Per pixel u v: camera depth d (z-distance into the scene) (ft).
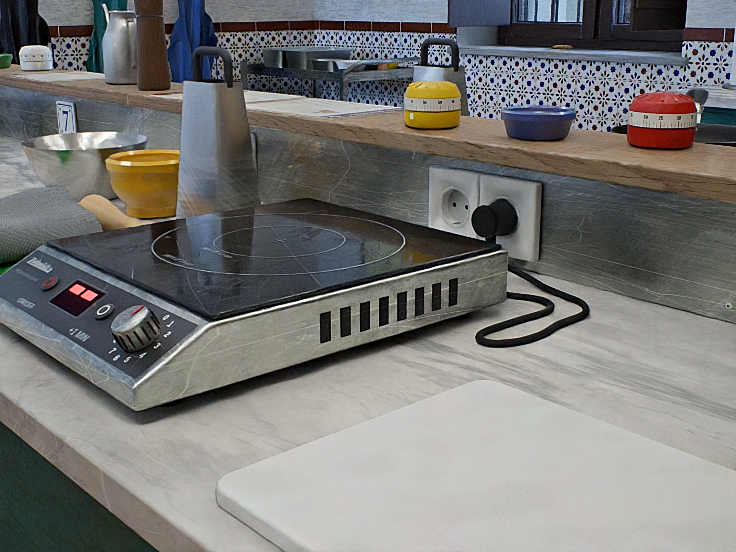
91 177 4.401
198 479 1.897
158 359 2.149
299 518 1.677
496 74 13.203
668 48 12.161
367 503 1.726
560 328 2.756
